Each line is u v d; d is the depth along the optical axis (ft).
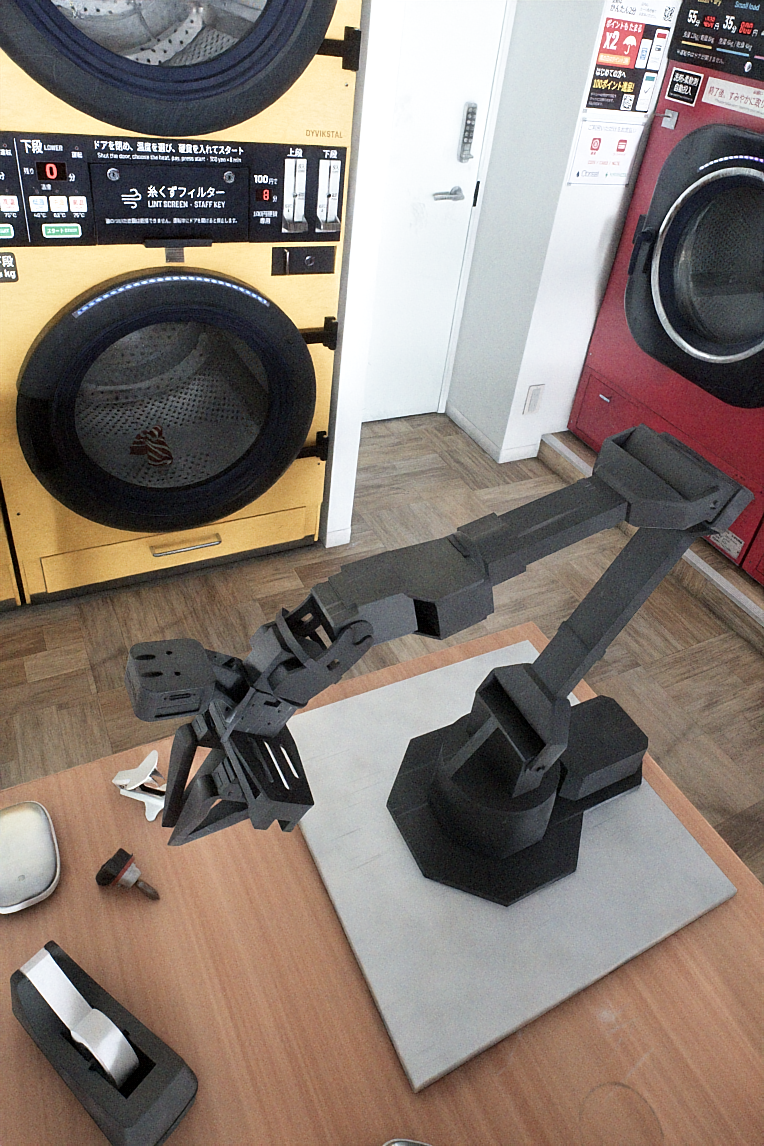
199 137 5.133
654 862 2.614
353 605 1.704
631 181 8.249
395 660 6.706
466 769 2.497
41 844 2.329
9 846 2.308
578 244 8.375
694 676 7.074
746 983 2.367
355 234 6.069
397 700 3.034
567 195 7.934
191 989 2.137
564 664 2.354
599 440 9.449
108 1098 1.777
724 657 7.345
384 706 3.000
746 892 2.617
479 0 7.753
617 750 2.764
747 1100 2.108
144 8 6.538
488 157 8.791
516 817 2.410
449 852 2.506
